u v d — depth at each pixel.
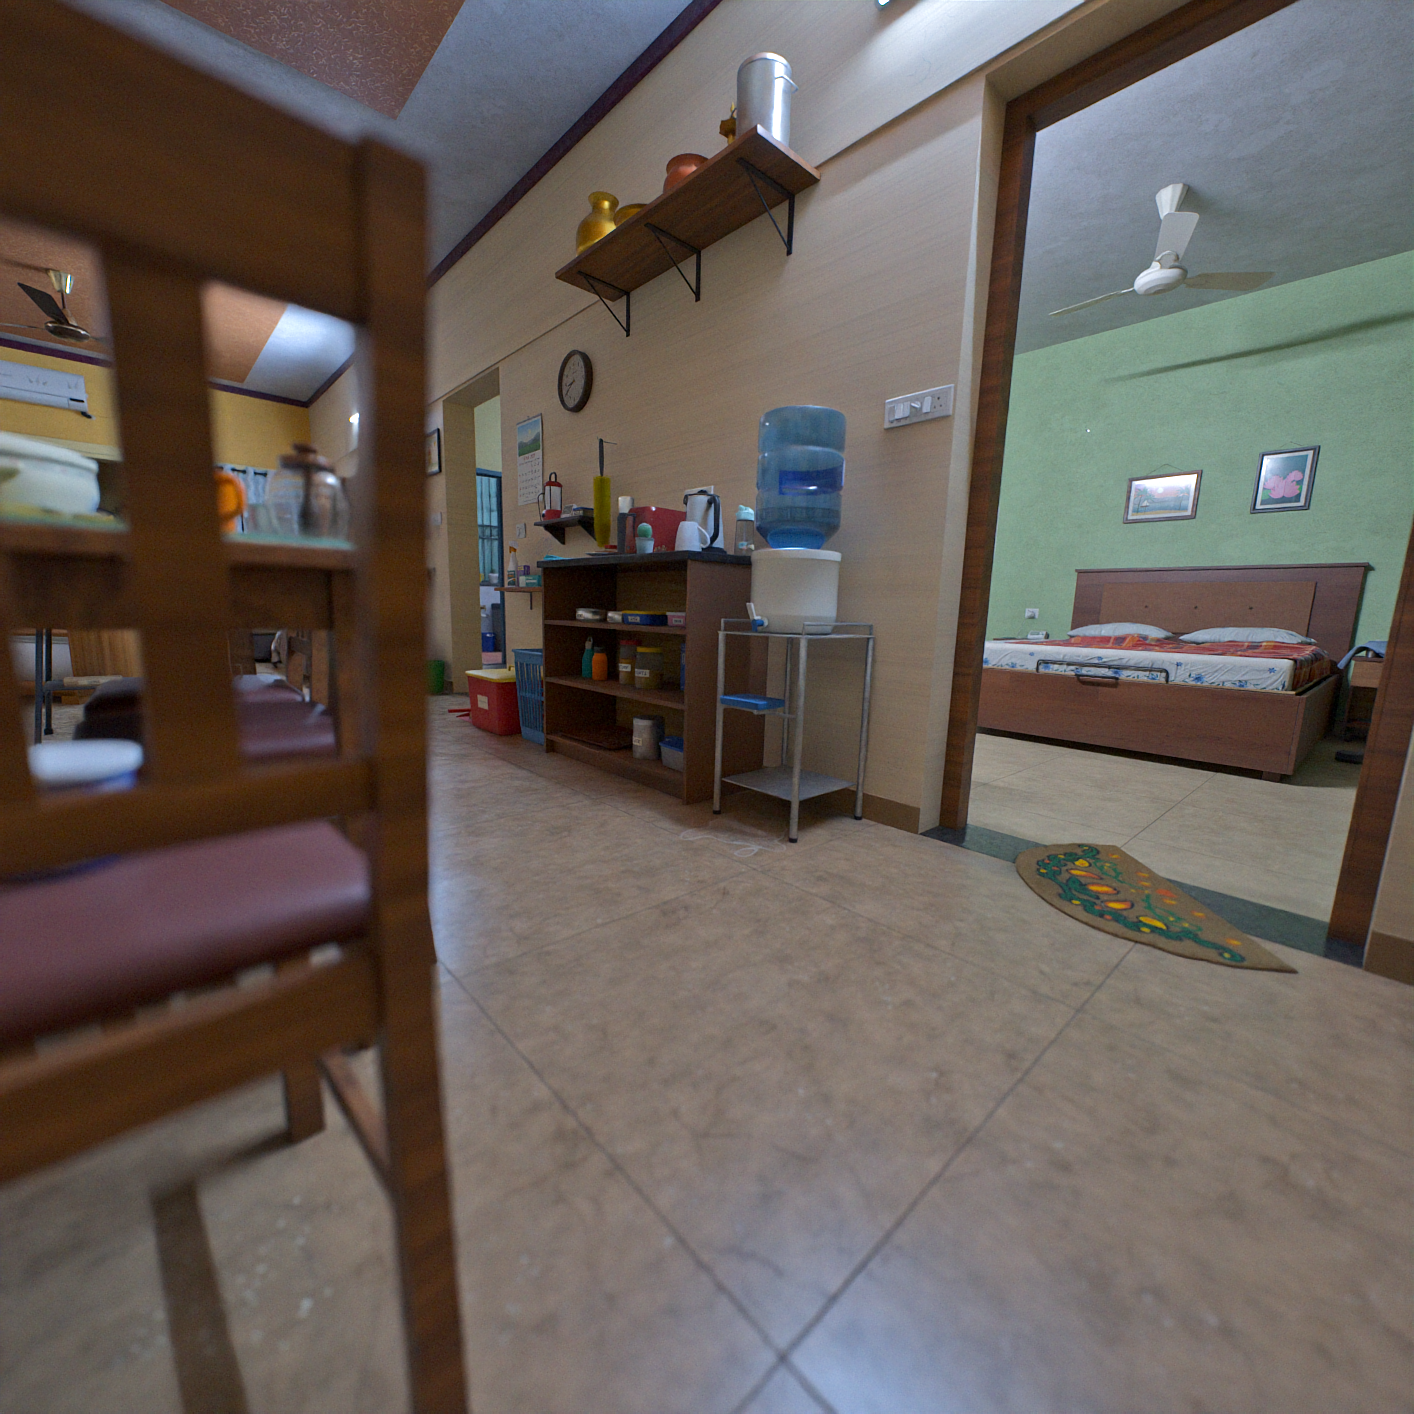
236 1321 0.605
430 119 2.960
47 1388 0.550
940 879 1.672
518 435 3.690
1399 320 3.810
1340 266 3.937
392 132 3.049
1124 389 4.862
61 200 0.277
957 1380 0.575
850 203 1.984
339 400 6.339
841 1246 0.694
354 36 2.522
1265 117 2.802
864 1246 0.695
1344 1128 0.879
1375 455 3.933
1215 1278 0.672
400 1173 0.485
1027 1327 0.620
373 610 0.403
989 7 1.627
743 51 2.221
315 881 0.487
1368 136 2.893
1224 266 3.976
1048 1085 0.943
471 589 4.811
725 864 1.728
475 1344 0.592
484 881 1.577
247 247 0.323
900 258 1.880
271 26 2.488
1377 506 3.947
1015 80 1.676
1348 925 1.395
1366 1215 0.750
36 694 2.636
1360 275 3.910
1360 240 3.668
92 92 0.275
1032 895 1.591
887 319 1.928
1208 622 4.557
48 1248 0.667
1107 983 1.214
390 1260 0.665
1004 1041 1.039
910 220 1.846
